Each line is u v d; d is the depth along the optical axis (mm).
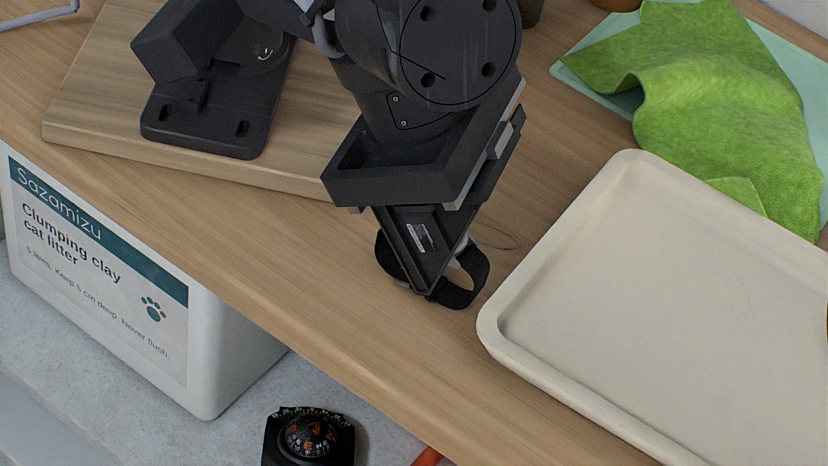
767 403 698
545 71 875
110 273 986
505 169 800
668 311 734
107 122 748
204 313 932
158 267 934
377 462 1040
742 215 774
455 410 668
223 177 752
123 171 747
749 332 733
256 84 777
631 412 680
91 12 843
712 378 705
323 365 695
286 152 755
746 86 863
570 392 660
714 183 786
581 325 716
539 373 665
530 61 879
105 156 753
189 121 745
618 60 890
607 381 692
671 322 729
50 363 1054
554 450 660
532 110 844
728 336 728
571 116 846
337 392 1082
